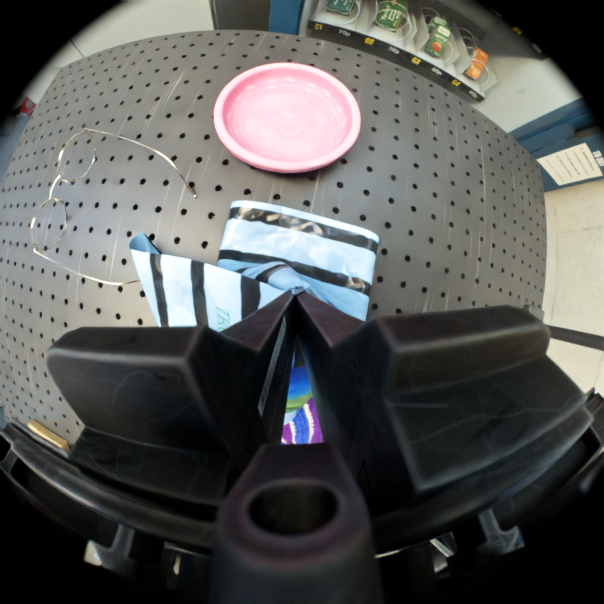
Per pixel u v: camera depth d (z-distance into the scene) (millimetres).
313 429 198
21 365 155
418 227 206
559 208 434
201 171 176
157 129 165
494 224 221
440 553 119
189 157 173
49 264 158
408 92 193
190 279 125
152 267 132
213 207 181
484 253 220
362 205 197
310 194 190
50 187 148
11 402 150
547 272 502
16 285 149
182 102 165
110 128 155
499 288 228
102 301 173
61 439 166
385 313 208
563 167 284
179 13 204
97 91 142
